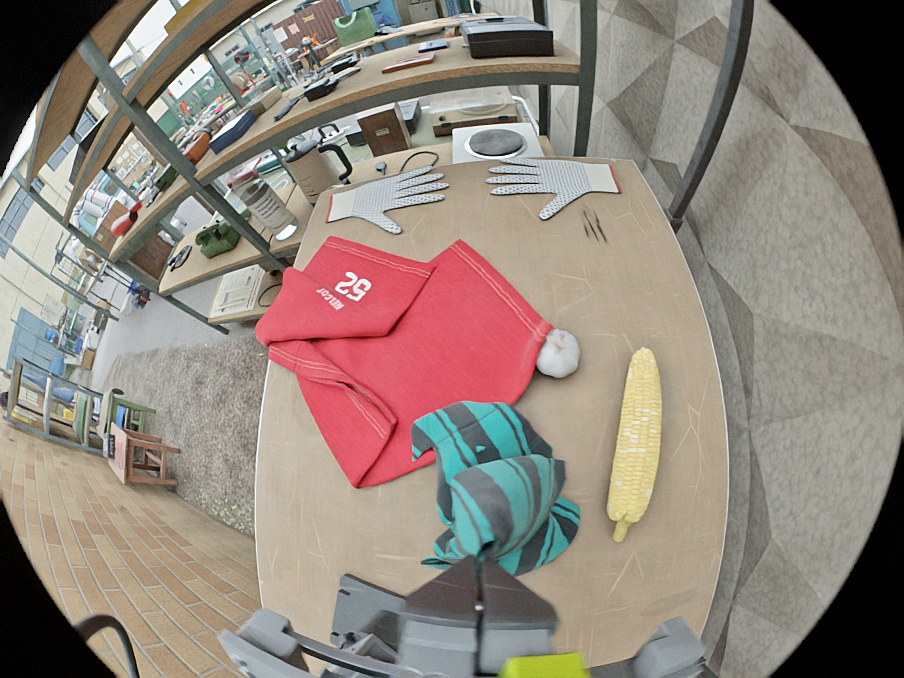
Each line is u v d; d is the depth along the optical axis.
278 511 0.299
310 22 3.512
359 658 0.054
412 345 0.341
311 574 0.260
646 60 0.290
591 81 0.318
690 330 0.277
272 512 0.300
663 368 0.272
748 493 0.216
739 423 0.272
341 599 0.235
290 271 0.391
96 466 0.782
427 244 0.399
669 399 0.258
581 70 0.302
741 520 0.210
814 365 0.126
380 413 0.302
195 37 0.209
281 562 0.271
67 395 1.114
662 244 0.326
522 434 0.261
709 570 0.161
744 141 0.171
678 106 0.273
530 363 0.280
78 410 1.017
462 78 0.354
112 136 0.303
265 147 0.451
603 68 0.477
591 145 0.760
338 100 0.383
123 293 2.577
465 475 0.217
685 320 0.283
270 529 0.291
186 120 2.171
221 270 0.868
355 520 0.282
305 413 0.343
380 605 0.228
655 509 0.219
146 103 0.371
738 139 0.180
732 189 0.238
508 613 0.068
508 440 0.253
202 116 3.069
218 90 1.921
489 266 0.359
